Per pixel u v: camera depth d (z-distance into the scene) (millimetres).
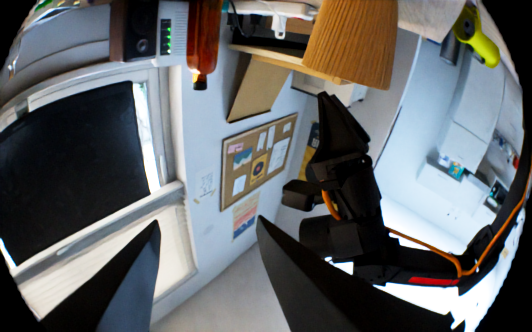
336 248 243
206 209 1185
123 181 458
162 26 445
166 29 457
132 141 437
